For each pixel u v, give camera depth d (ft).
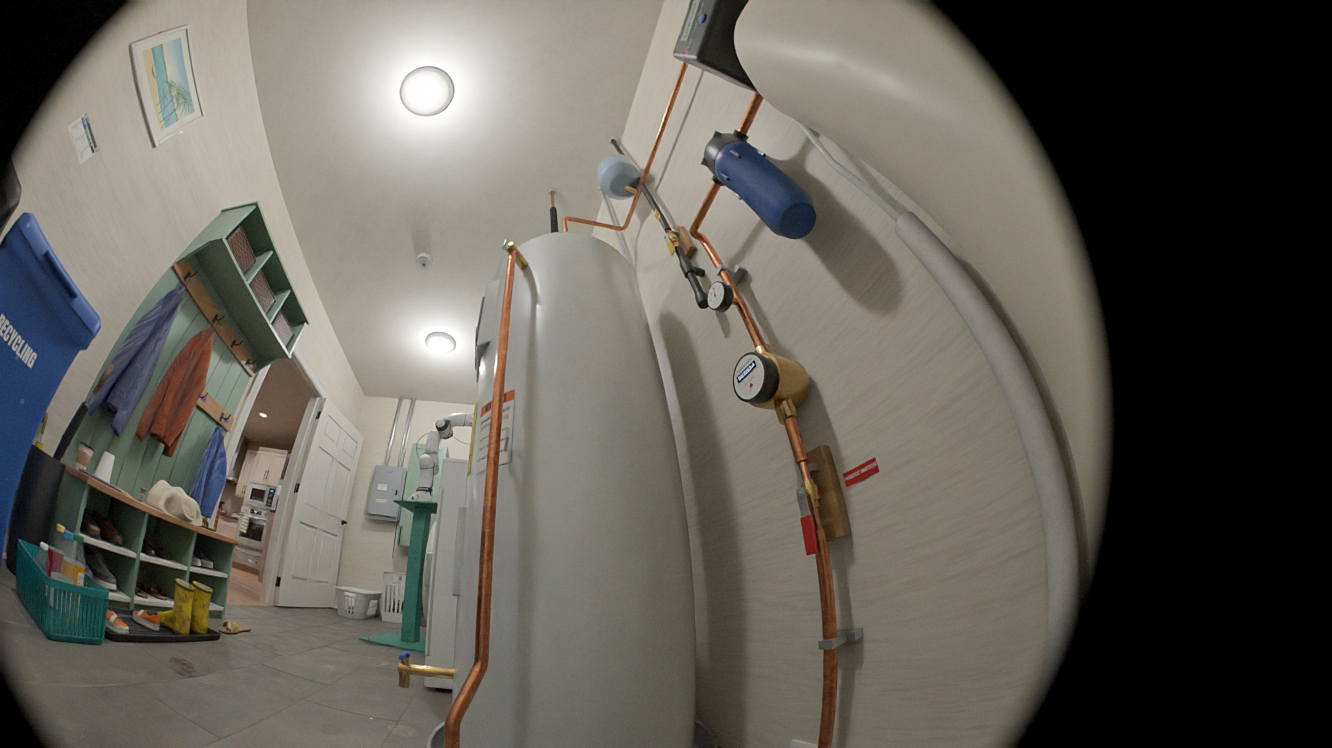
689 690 1.495
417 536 7.187
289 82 3.195
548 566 1.691
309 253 7.196
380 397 13.780
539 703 1.341
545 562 1.705
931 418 0.785
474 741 1.379
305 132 4.319
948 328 0.658
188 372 3.757
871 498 1.099
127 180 1.514
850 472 1.256
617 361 2.343
